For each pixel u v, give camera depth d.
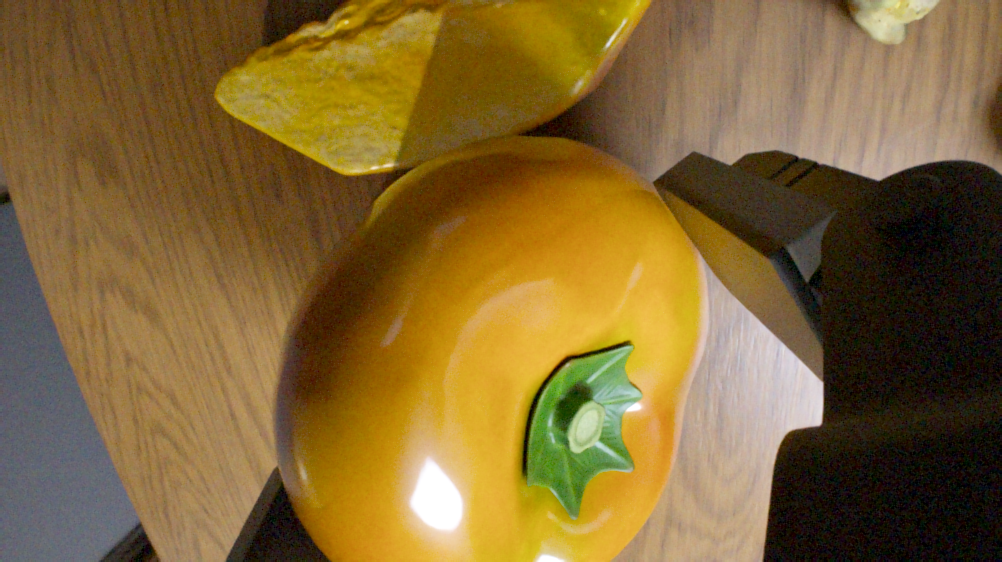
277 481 0.082
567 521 0.081
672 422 0.093
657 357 0.084
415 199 0.061
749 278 0.055
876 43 0.087
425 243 0.058
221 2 0.112
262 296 0.139
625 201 0.069
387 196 0.066
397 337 0.056
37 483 0.320
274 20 0.111
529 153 0.065
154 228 0.140
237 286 0.140
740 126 0.098
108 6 0.119
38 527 0.301
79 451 0.355
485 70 0.091
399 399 0.056
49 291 0.161
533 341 0.064
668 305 0.079
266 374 0.149
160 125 0.128
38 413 0.354
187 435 0.169
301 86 0.099
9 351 0.372
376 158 0.102
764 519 0.129
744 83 0.095
